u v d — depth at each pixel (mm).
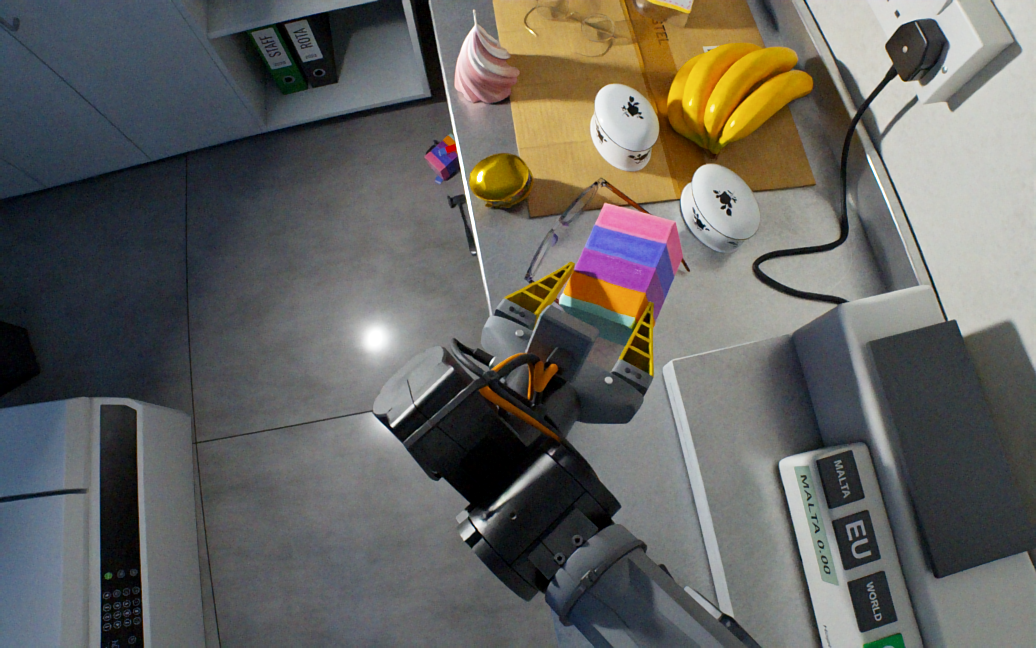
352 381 1519
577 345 354
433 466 320
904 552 434
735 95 619
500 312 446
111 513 1147
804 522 494
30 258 1619
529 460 307
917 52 476
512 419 375
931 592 416
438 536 1412
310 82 1611
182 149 1589
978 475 429
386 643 1337
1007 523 418
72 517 1070
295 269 1606
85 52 1170
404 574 1385
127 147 1511
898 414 444
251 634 1336
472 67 669
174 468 1356
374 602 1365
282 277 1599
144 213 1658
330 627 1346
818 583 480
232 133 1584
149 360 1531
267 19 1244
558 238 661
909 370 454
